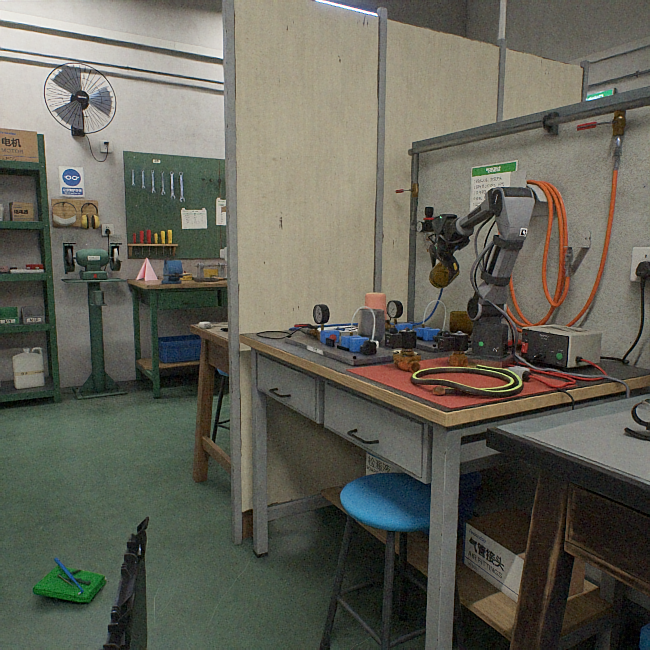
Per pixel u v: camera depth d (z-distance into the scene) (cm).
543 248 171.3
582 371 139.2
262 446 196.2
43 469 278.3
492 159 186.2
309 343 167.1
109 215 435.9
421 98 225.9
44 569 193.3
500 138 182.7
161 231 449.8
